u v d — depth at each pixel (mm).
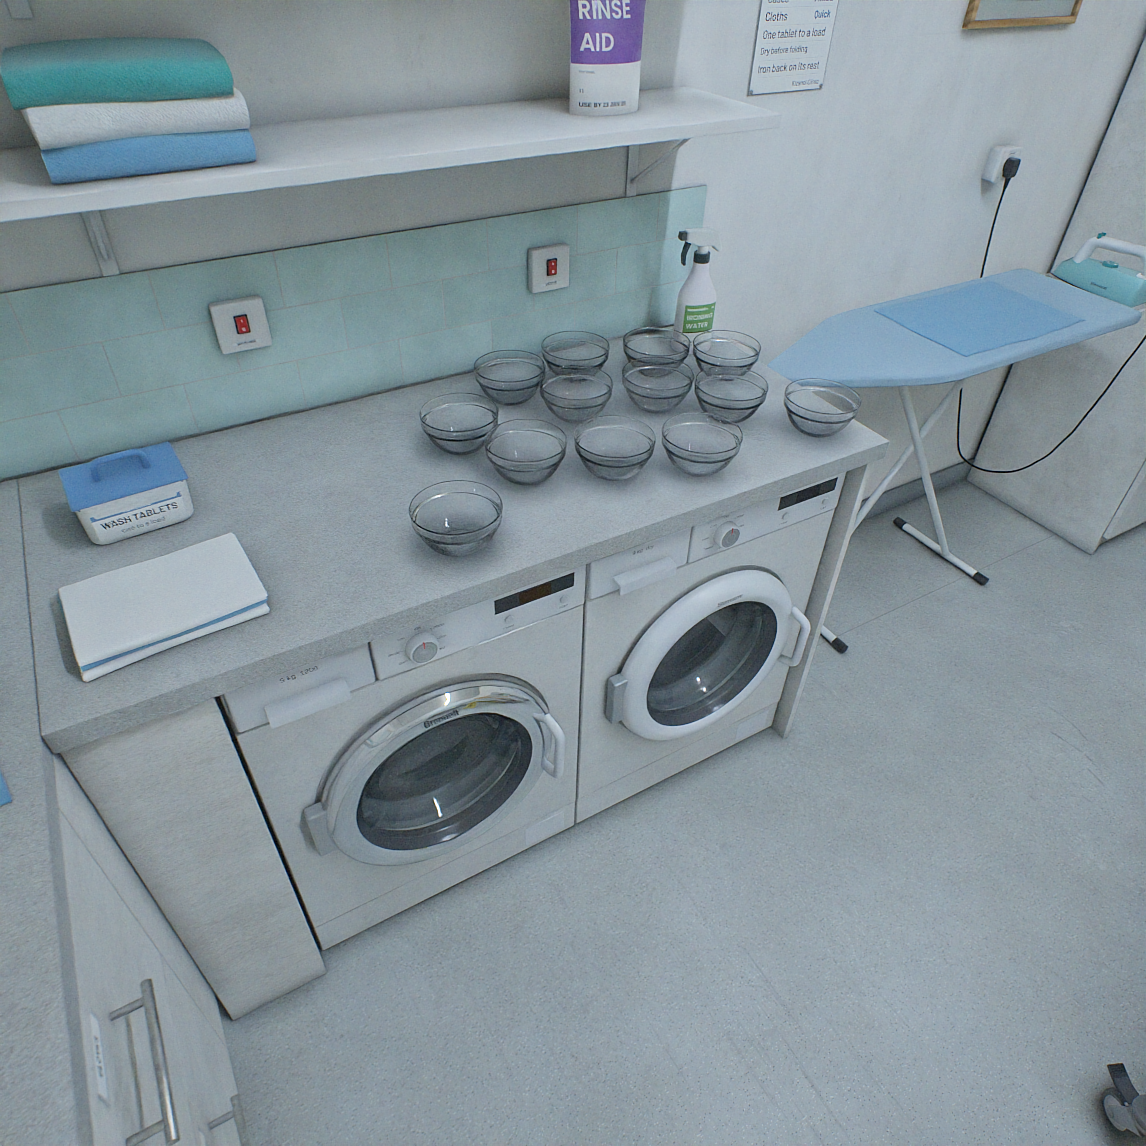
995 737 2114
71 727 959
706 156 1681
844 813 1930
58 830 884
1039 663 2324
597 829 1883
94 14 1074
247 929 1400
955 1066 1512
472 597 1178
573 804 1813
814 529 1656
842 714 2164
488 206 1506
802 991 1612
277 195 1314
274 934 1450
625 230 1677
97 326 1285
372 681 1250
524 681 1463
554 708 1552
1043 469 2770
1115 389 2480
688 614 1528
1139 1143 1421
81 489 1188
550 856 1828
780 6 1566
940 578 2608
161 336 1342
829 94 1746
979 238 2289
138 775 1079
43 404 1310
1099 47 2086
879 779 2006
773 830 1891
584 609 1433
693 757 1985
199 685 1019
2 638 1064
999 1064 1516
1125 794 1986
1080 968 1657
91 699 988
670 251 1766
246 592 1093
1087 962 1667
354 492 1337
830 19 1638
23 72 902
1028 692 2238
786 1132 1426
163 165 1005
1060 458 2705
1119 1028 1569
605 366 1712
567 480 1377
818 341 1904
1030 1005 1599
